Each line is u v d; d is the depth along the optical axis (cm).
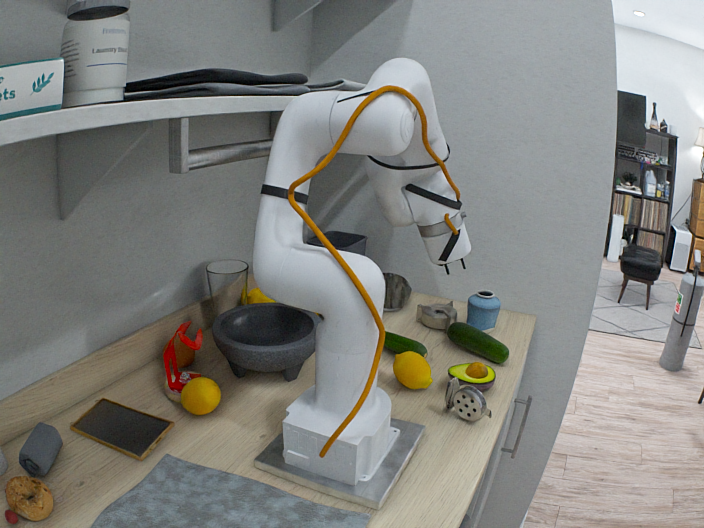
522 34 97.9
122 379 81.1
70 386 69.9
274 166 60.3
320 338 59.0
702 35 315.6
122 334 83.0
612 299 359.7
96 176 58.8
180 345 85.7
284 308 96.3
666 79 415.6
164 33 77.9
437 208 77.1
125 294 82.7
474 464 63.9
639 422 199.6
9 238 57.7
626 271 340.3
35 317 64.1
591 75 93.0
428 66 110.9
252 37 101.0
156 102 46.1
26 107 39.5
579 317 109.5
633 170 470.6
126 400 74.9
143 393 77.7
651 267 324.3
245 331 92.9
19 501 41.7
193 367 88.0
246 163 109.1
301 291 57.8
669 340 245.6
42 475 50.0
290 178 61.1
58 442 56.2
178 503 53.3
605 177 98.3
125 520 47.9
